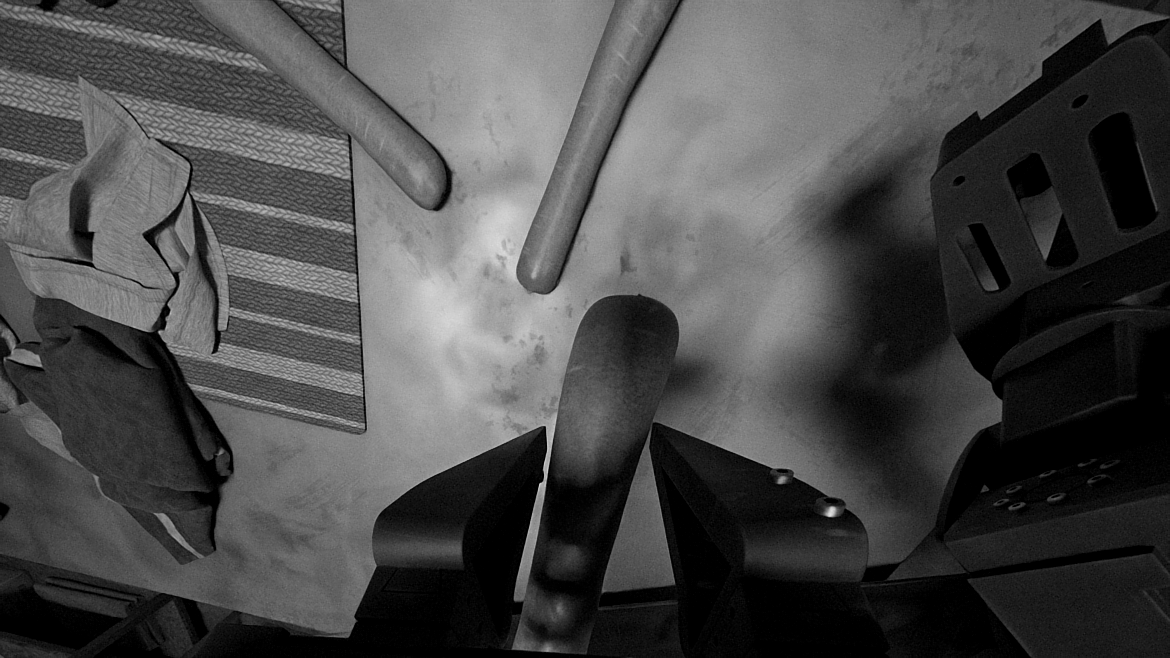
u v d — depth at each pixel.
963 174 0.134
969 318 0.165
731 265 0.298
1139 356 0.118
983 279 0.282
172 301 0.354
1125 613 0.104
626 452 0.123
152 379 0.376
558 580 0.134
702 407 0.355
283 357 0.382
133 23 0.271
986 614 0.387
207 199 0.320
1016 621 0.124
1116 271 0.131
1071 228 0.134
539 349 0.349
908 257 0.281
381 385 0.387
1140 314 0.120
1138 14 0.215
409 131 0.265
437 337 0.355
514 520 0.121
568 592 0.134
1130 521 0.097
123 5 0.267
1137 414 0.114
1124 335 0.120
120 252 0.334
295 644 0.078
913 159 0.256
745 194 0.276
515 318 0.338
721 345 0.327
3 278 0.383
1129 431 0.119
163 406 0.387
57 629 2.271
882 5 0.225
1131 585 0.100
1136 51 0.104
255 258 0.338
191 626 1.908
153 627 1.863
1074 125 0.117
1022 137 0.123
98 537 0.567
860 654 0.061
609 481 0.124
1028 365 0.141
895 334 0.306
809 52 0.238
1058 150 0.122
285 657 0.073
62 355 0.349
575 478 0.125
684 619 0.107
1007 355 0.143
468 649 0.073
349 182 0.301
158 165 0.302
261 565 0.549
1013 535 0.115
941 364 0.313
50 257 0.353
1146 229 0.127
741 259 0.295
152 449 0.402
